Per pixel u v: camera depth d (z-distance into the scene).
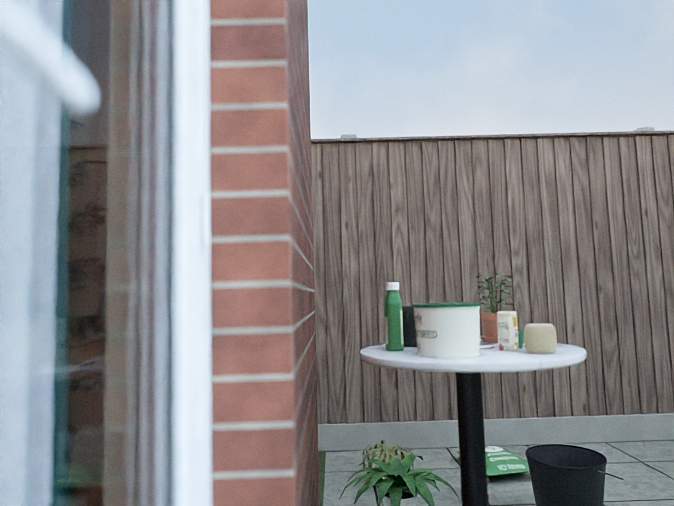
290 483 0.790
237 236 0.826
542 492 1.814
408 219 2.981
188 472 0.668
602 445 2.818
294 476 0.796
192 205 0.724
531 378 2.907
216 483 0.789
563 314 2.944
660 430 2.873
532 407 2.891
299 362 0.978
